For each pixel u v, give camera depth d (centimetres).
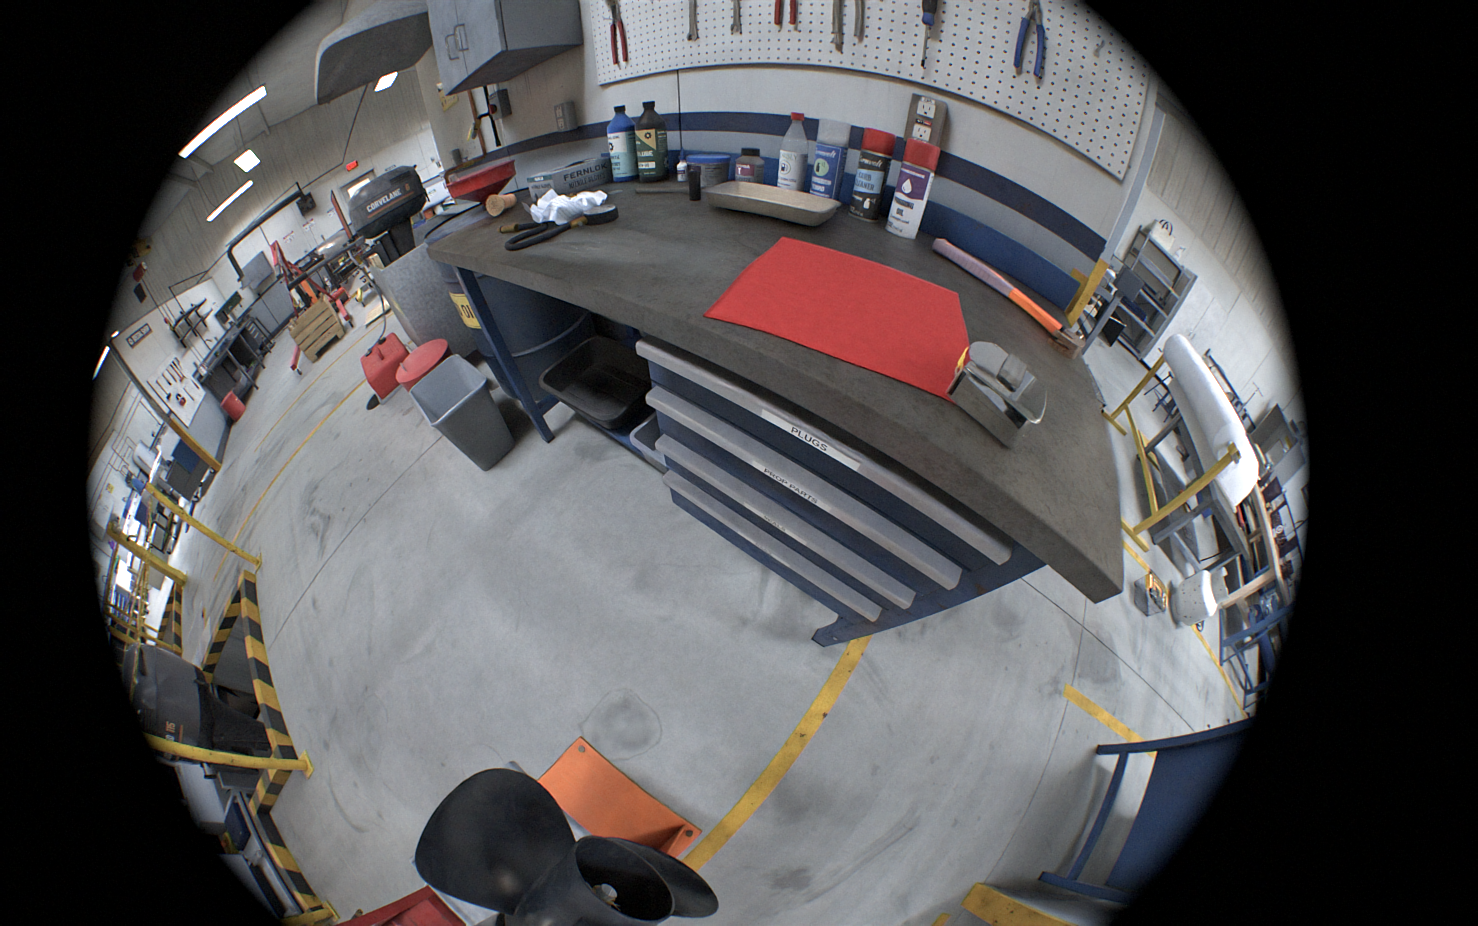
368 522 117.5
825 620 97.7
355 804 48.8
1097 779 39.7
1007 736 66.6
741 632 97.1
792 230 46.5
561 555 111.3
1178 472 116.6
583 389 125.9
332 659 81.2
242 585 80.3
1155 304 151.8
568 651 94.0
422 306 122.4
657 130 60.6
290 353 261.5
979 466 21.2
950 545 30.9
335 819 40.0
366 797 52.6
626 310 35.1
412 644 90.7
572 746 77.0
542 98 73.3
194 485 114.4
